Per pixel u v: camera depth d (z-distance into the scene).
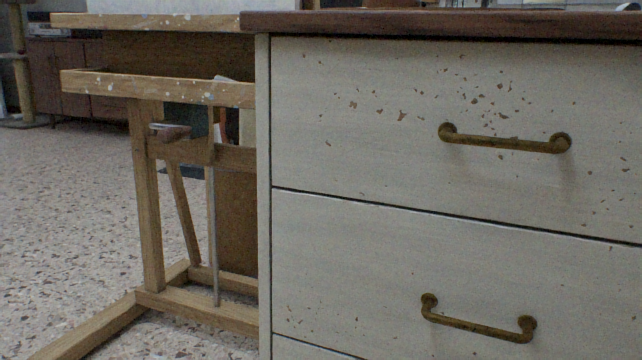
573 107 0.407
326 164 0.517
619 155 0.403
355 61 0.473
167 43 0.982
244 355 1.162
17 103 4.402
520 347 0.483
